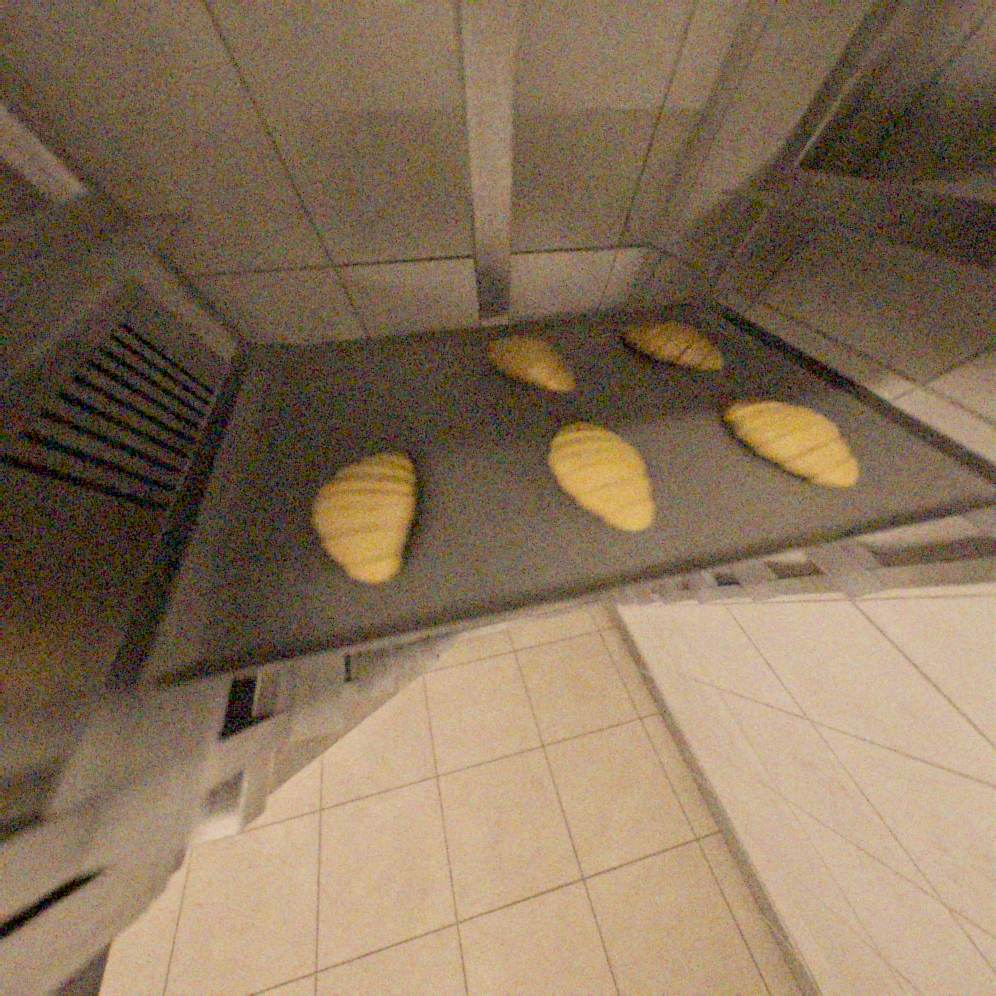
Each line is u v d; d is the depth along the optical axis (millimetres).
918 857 321
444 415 220
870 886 385
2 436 159
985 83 170
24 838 87
